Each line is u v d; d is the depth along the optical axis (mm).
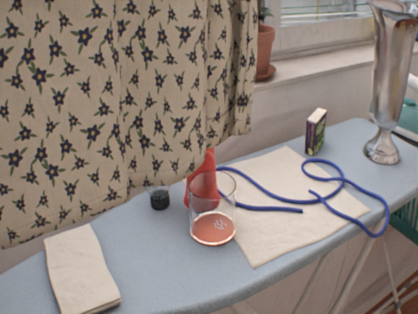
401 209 1443
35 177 315
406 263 1909
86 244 702
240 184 894
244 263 689
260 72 1063
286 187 881
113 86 331
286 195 855
